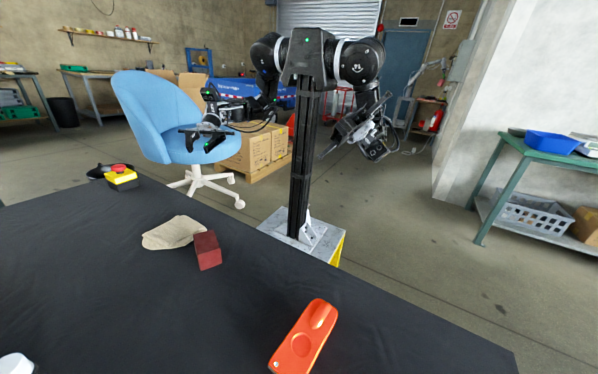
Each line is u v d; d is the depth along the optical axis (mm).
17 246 524
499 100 1866
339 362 370
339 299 472
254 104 835
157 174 2365
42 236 557
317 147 3650
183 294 453
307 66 619
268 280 499
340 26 5326
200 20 5379
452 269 1518
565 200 1909
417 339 413
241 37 6604
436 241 1769
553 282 1491
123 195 746
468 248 1726
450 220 2055
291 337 368
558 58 1628
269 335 398
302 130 731
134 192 767
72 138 3081
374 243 1685
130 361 347
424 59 4830
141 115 1330
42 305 410
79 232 580
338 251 1083
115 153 2755
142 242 565
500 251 1726
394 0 4693
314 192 2306
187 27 5160
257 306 443
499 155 2006
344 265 1468
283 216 1108
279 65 672
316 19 5519
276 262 547
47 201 683
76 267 487
